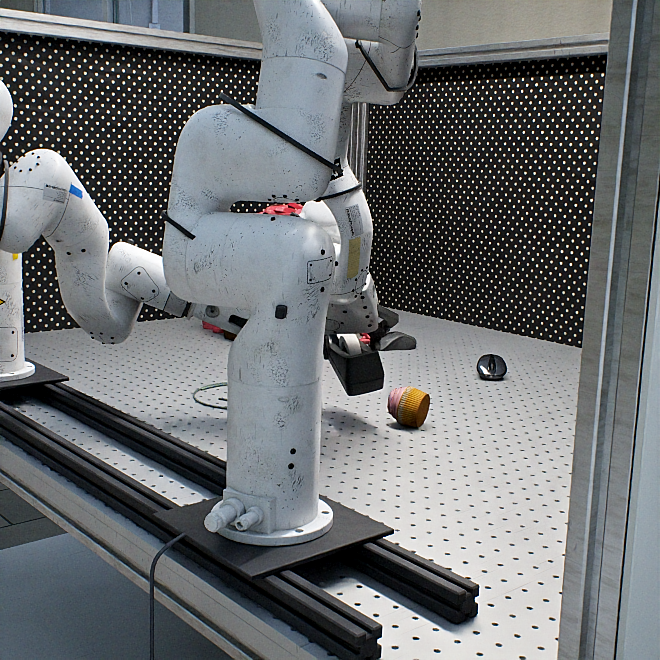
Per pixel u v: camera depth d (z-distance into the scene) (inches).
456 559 37.63
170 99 85.63
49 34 75.88
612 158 19.95
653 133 19.17
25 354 72.13
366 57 39.90
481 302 90.01
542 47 80.36
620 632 20.98
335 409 59.27
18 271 58.43
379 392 63.93
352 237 43.44
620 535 20.72
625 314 20.07
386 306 100.44
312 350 34.76
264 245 33.54
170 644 66.86
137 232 85.64
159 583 39.41
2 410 53.12
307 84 33.95
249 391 34.56
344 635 29.54
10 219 45.88
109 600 73.07
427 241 94.78
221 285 34.56
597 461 21.18
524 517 42.32
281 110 33.93
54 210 47.66
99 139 81.75
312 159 34.09
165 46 82.73
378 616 32.95
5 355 58.30
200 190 35.62
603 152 20.10
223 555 33.97
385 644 30.91
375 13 36.41
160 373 67.36
